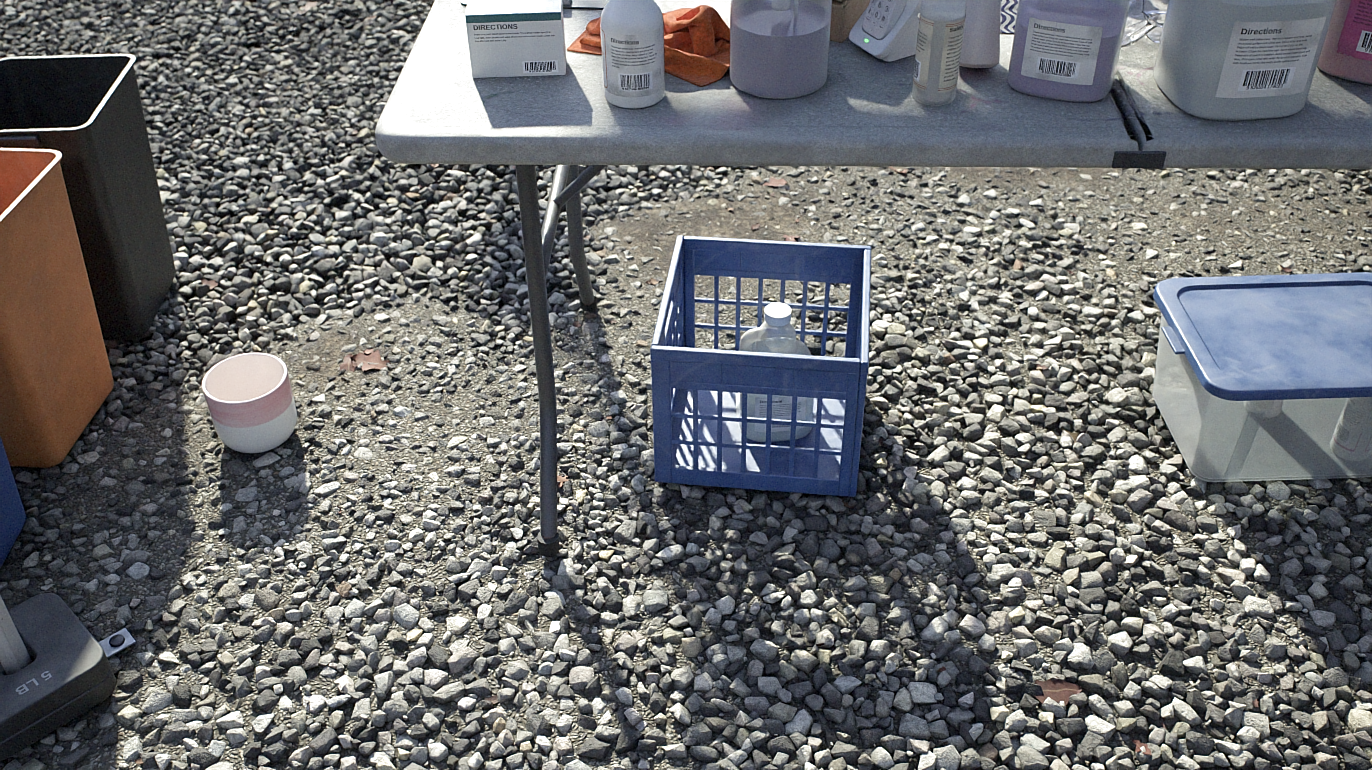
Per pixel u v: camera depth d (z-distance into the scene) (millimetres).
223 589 2007
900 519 2105
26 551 2084
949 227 2794
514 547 2081
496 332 2536
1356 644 1896
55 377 2192
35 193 2081
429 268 2710
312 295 2640
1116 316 2536
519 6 1659
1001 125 1568
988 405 2343
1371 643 1889
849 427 2043
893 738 1773
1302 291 2206
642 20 1551
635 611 1962
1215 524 2085
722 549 2071
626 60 1576
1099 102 1610
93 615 1974
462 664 1890
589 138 1567
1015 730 1791
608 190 2986
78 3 3880
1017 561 2035
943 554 2048
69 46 3632
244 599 1997
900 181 2962
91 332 2299
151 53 3580
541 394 1998
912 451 2241
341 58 3525
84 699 1808
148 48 3607
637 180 3007
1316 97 1611
